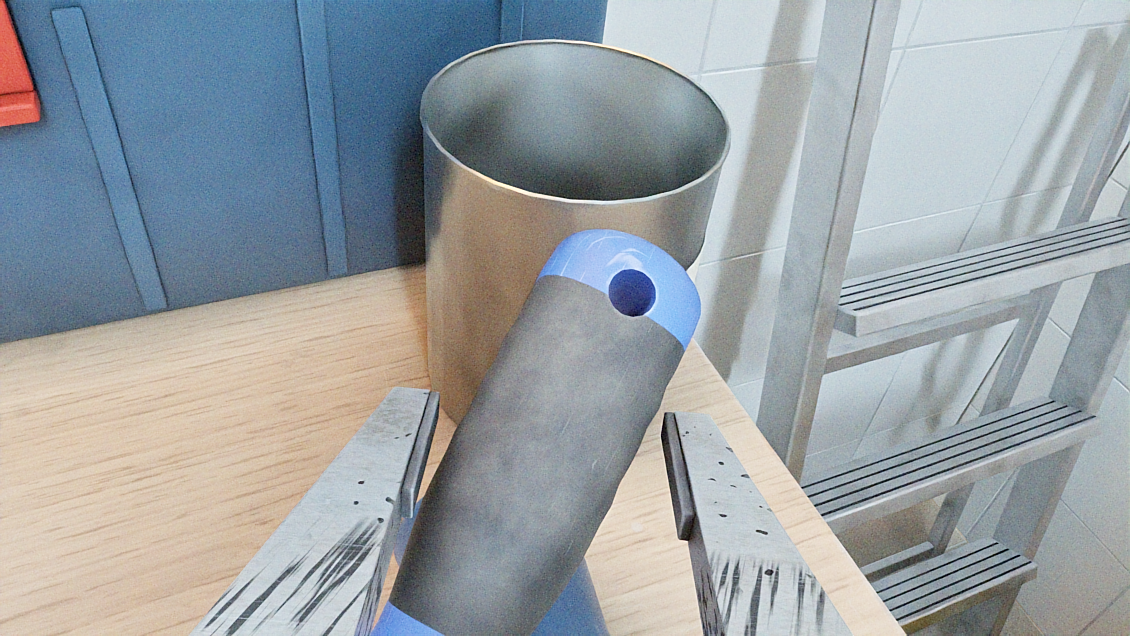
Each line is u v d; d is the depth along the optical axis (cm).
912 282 69.9
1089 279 105.1
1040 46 79.3
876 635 24.6
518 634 14.7
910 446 87.7
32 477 25.7
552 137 29.1
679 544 26.2
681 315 16.2
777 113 71.6
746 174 75.0
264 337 30.7
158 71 25.1
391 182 30.9
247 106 26.9
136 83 25.0
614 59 27.0
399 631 14.4
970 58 76.5
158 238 28.7
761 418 75.2
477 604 14.4
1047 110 86.4
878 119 77.2
